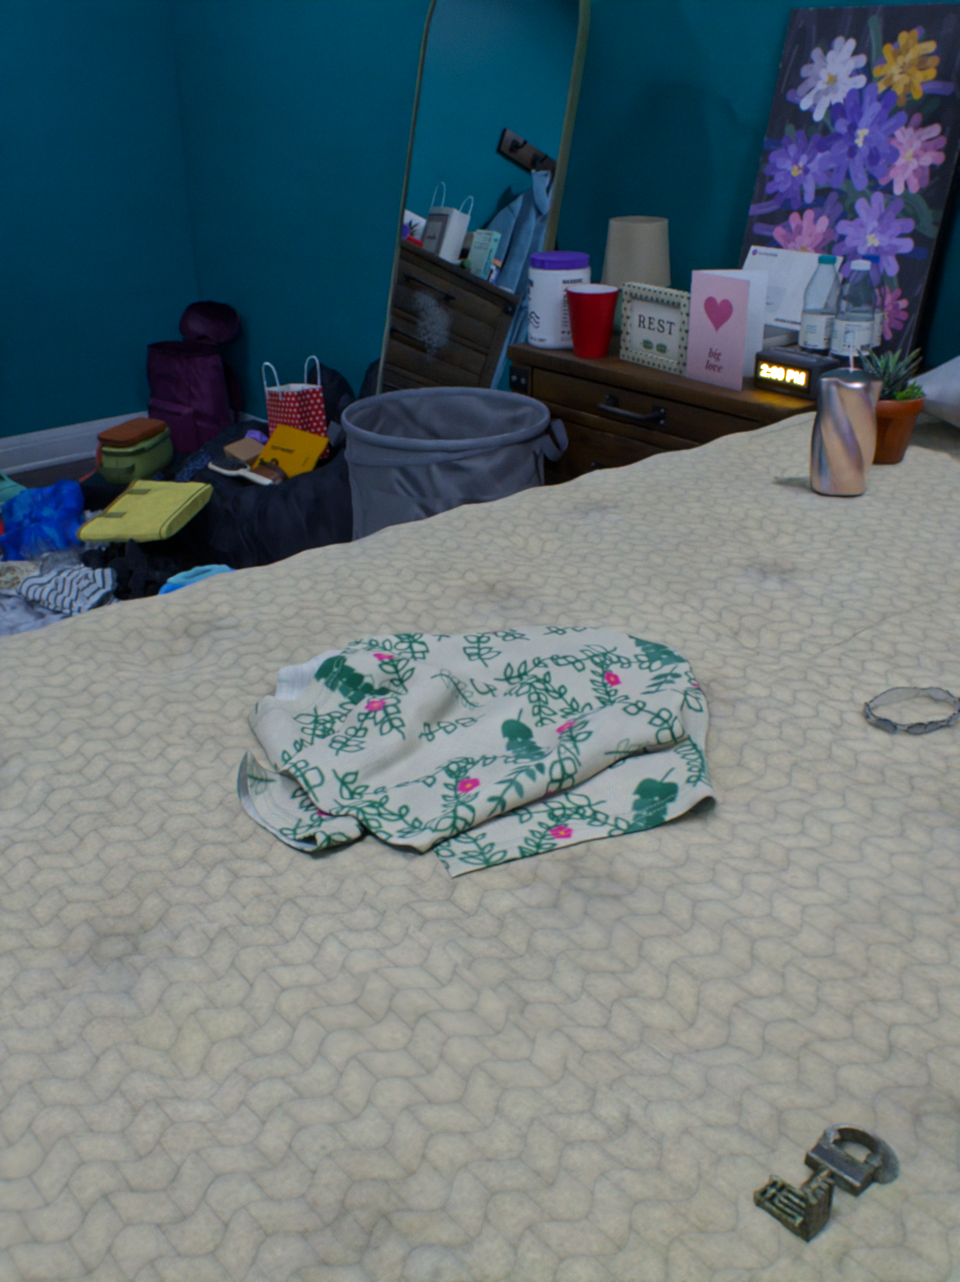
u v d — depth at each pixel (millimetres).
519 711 900
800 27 2234
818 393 1362
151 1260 514
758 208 2328
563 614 1105
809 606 1118
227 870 759
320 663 959
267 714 903
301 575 1188
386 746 858
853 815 810
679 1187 544
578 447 2345
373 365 3149
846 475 1371
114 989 666
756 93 2370
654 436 2190
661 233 2394
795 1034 634
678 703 883
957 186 2125
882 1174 547
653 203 2630
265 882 749
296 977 673
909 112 2095
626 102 2610
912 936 697
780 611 1111
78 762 879
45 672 1004
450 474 2132
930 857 768
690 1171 553
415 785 827
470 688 944
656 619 1094
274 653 1036
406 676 928
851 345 2040
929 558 1213
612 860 765
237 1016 655
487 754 870
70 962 684
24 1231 526
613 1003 660
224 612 1115
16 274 3801
